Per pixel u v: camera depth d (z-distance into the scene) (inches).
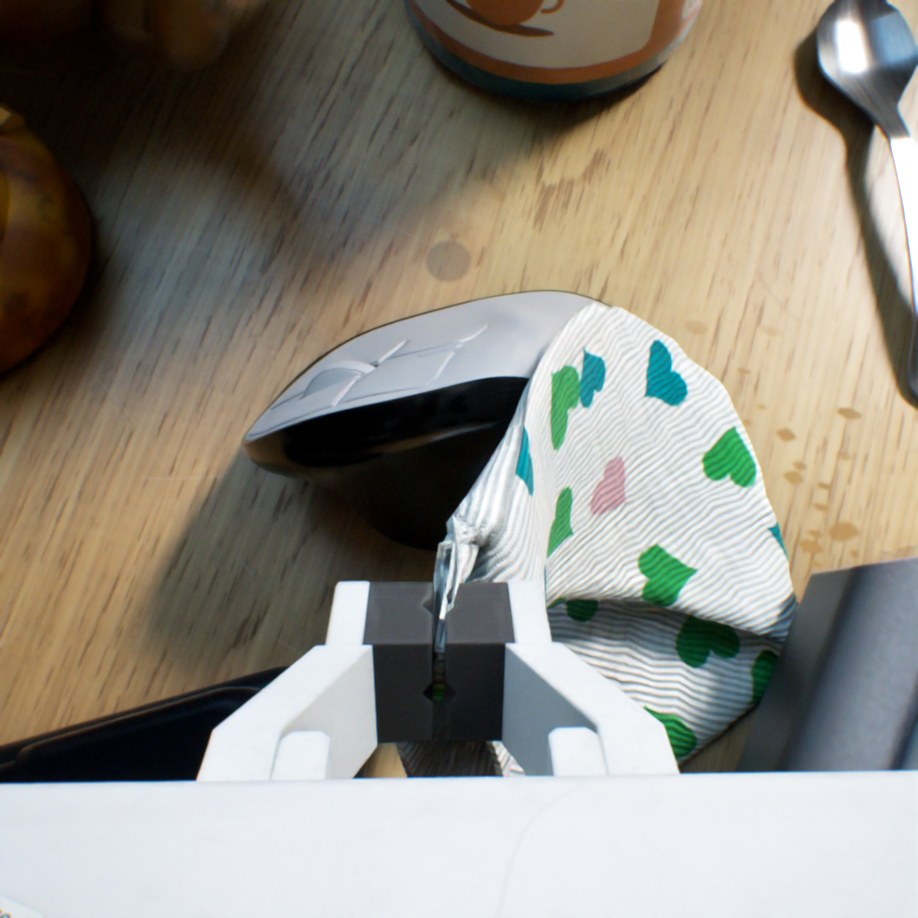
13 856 2.88
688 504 8.30
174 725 6.35
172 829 2.98
